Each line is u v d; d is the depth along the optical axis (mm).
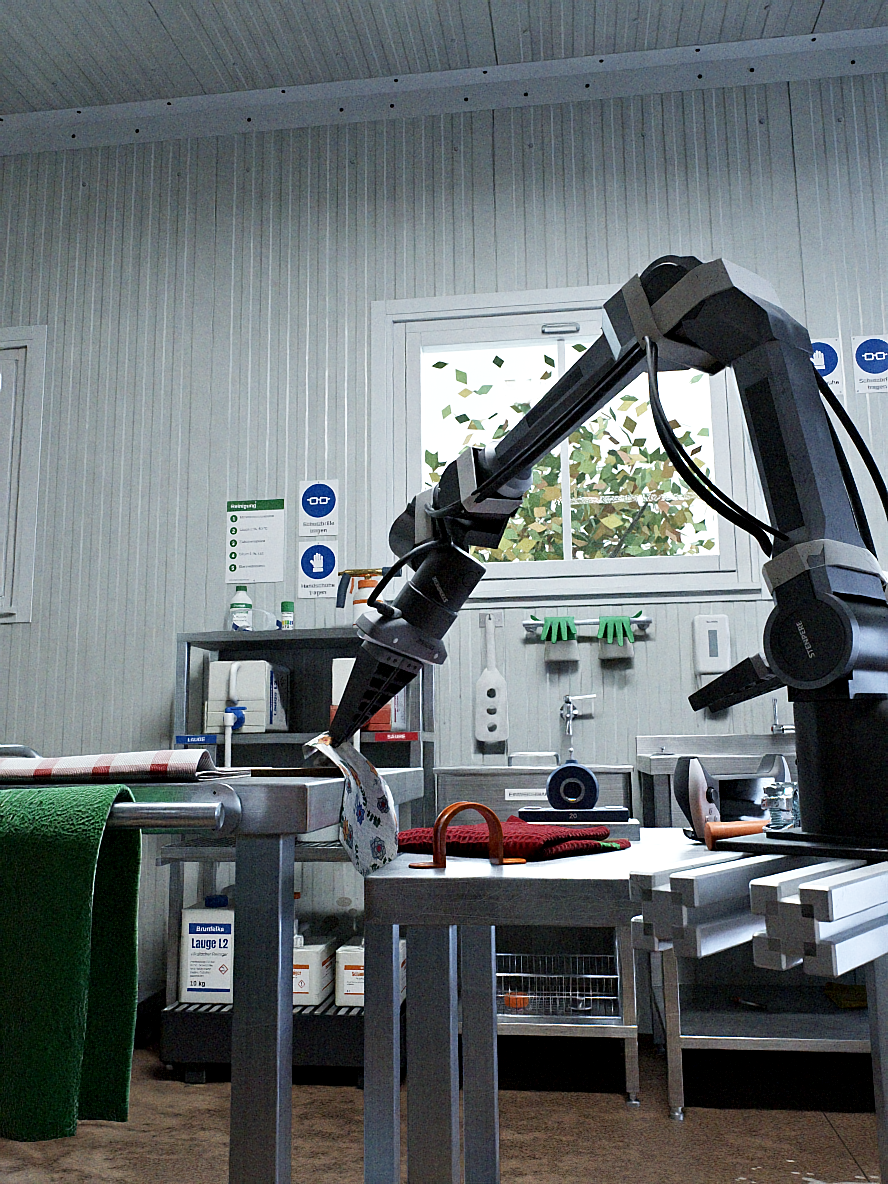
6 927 713
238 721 3061
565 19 3327
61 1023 691
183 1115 2553
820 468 655
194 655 3460
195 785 797
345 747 974
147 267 3721
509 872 847
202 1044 2792
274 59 3505
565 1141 2353
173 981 2962
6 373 3733
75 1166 2246
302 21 3312
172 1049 2800
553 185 3559
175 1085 2785
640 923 513
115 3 3210
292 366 3584
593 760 3226
